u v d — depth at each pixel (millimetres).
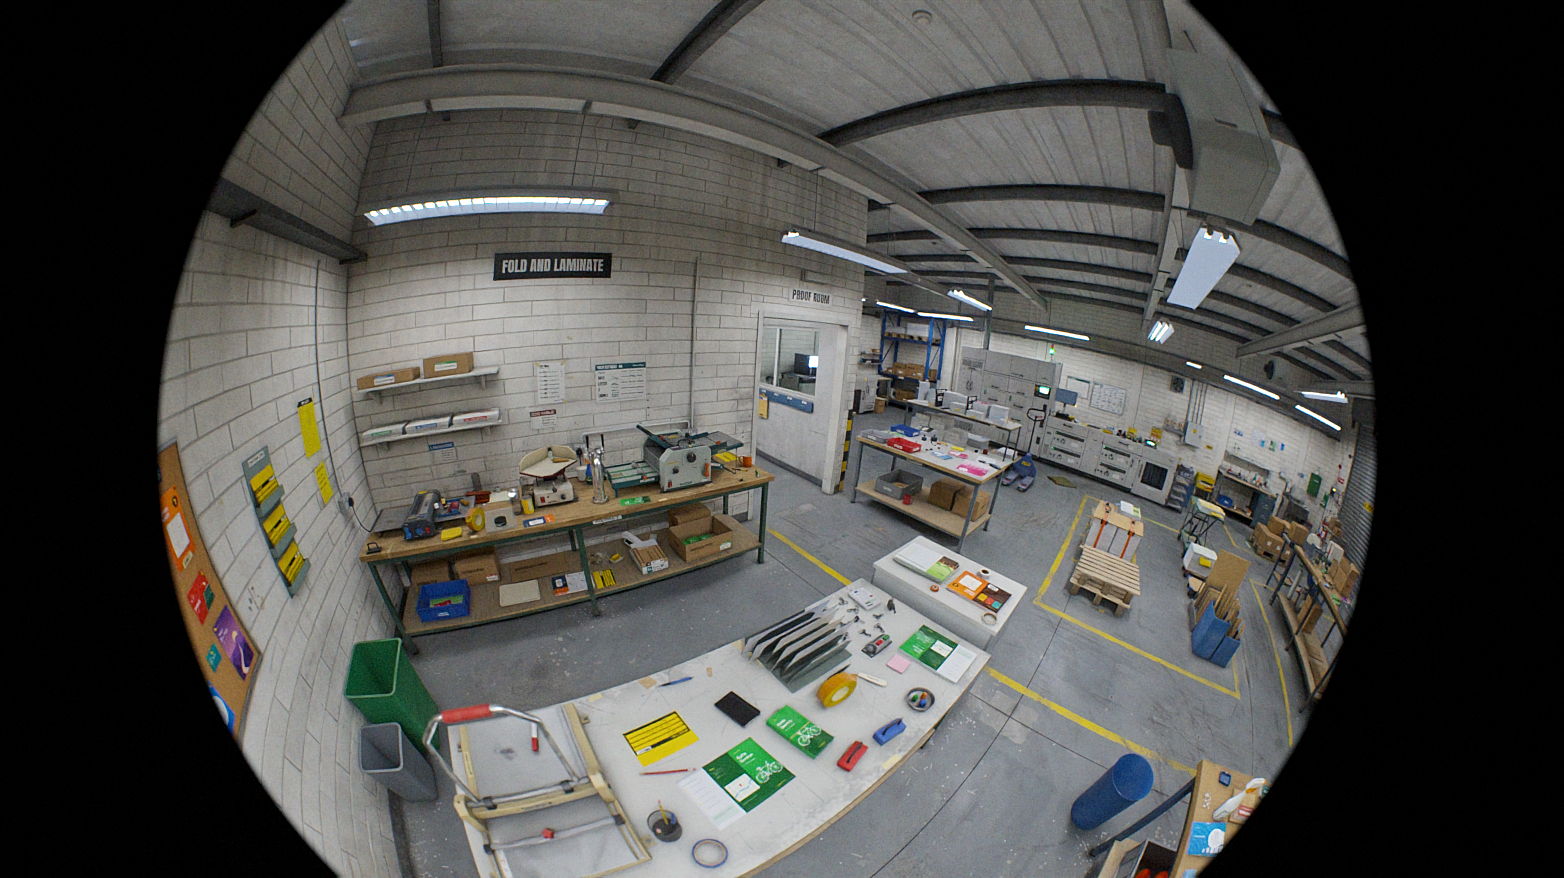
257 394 464
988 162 2312
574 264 2309
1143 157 1149
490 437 2270
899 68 1406
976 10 707
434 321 1790
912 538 3786
